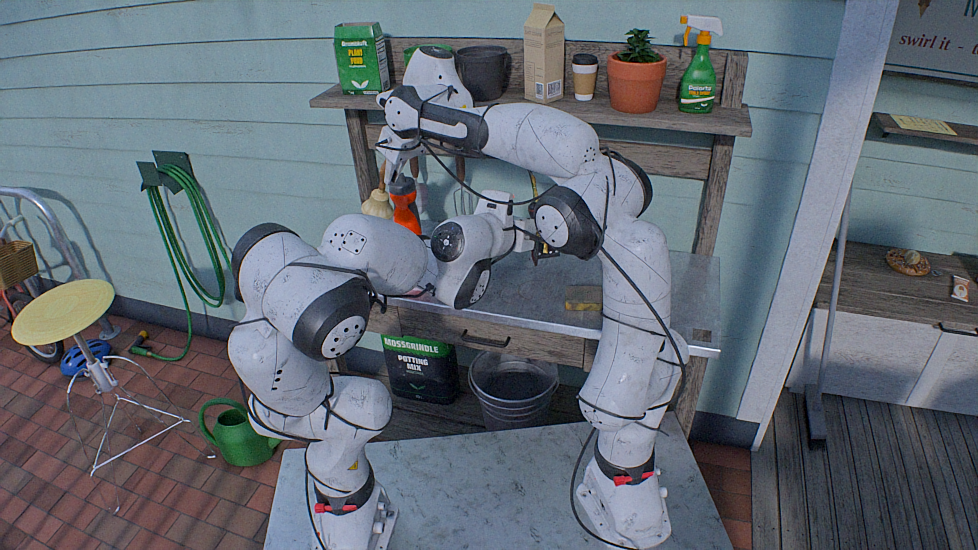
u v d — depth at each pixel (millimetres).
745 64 1300
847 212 1627
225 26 1746
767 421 1967
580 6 1410
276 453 2176
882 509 1814
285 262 715
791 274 1626
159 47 1880
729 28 1325
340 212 2049
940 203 2142
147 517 1939
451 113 970
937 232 2211
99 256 2716
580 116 1363
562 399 2052
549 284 1538
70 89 2129
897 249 2191
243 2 1686
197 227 2341
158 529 1899
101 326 2780
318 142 1902
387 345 1950
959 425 2069
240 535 1885
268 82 1832
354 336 720
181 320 2760
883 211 2239
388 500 1190
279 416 885
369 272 775
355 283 728
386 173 1325
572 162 882
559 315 1430
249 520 1932
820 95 1341
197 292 2486
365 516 1093
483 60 1388
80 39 1955
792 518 1828
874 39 1216
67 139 2293
